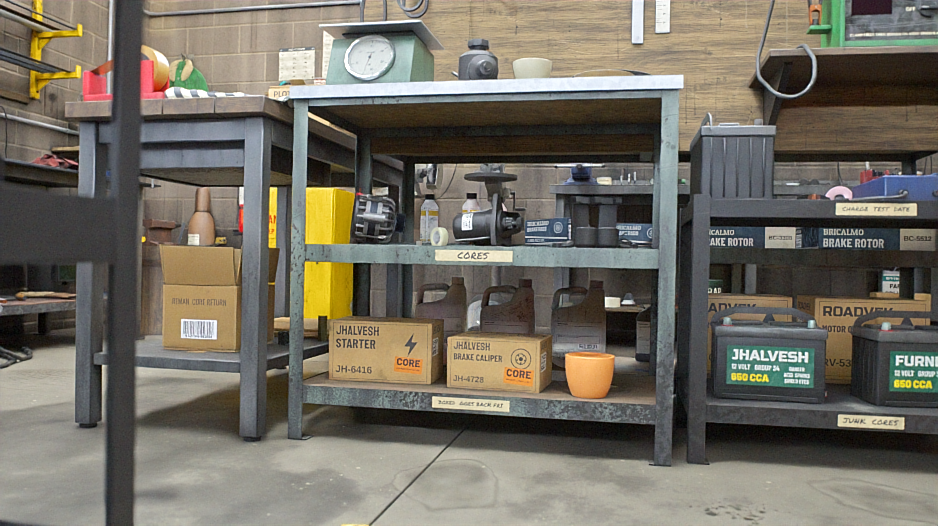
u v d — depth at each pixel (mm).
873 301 2238
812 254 2140
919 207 1655
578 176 4108
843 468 1726
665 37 2202
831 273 4434
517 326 2549
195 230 5075
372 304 5022
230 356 1981
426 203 2657
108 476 731
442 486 1541
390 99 1866
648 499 1478
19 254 582
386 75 1942
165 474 1575
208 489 1482
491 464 1718
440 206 4925
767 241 2268
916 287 4256
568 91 1776
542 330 4787
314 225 4588
